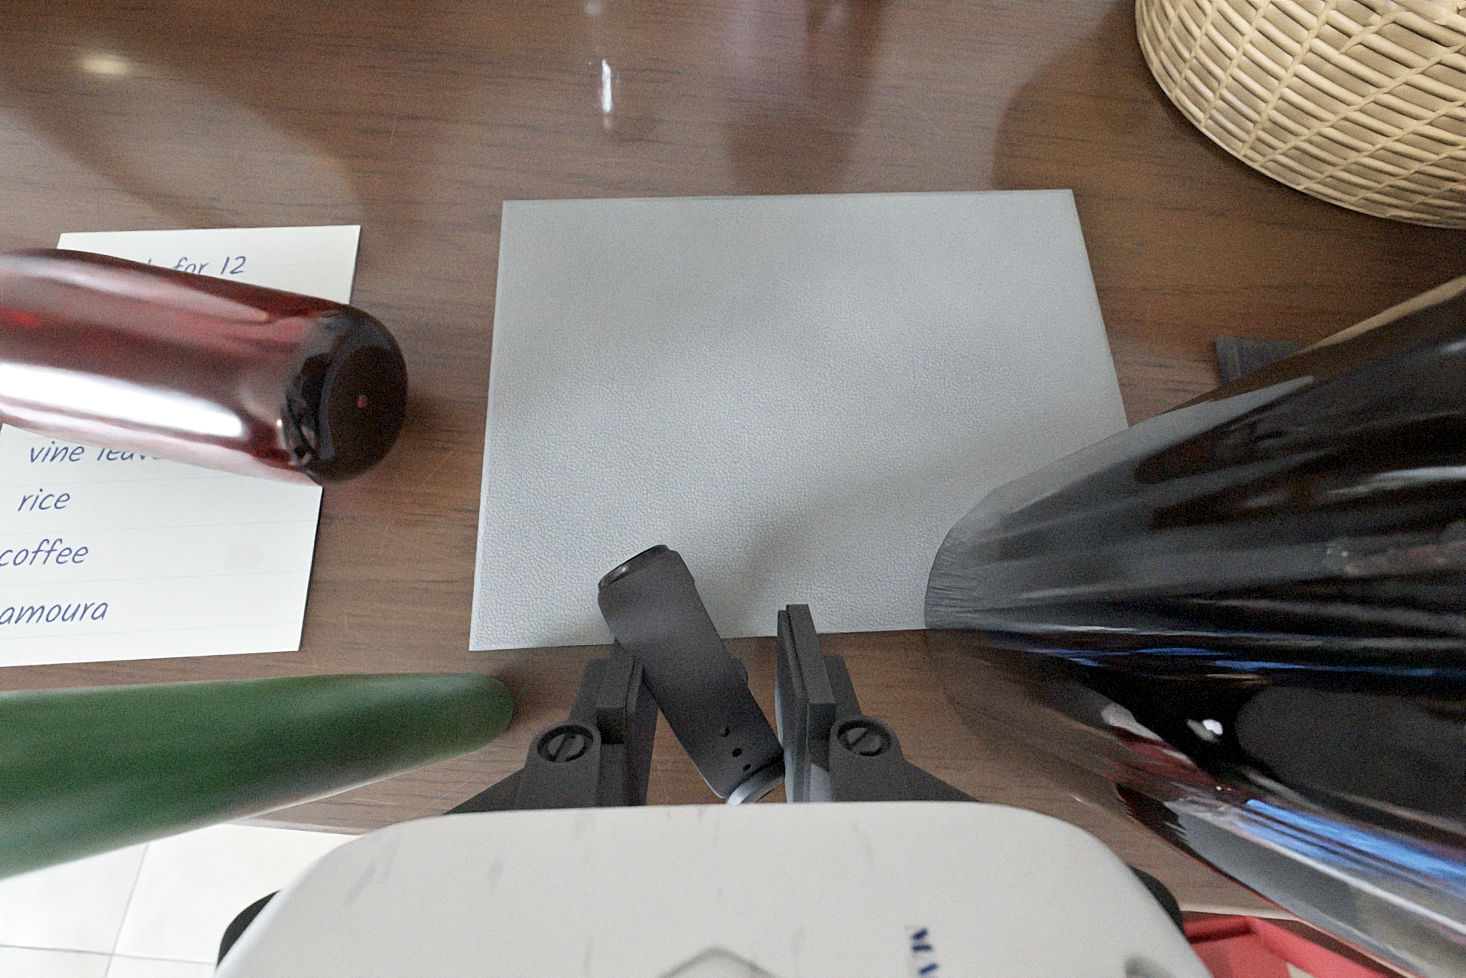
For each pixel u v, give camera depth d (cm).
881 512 20.3
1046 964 6.0
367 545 19.9
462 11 26.5
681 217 23.4
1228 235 24.2
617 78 25.6
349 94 25.0
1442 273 24.0
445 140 24.5
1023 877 6.9
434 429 21.0
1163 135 25.6
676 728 12.6
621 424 20.9
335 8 26.3
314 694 10.0
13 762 5.6
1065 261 23.3
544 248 22.8
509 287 22.3
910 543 20.0
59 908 89.5
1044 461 20.9
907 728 18.7
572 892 6.6
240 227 23.1
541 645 18.8
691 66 25.9
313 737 9.5
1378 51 19.2
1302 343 22.5
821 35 26.6
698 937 6.1
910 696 19.0
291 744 9.0
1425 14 17.1
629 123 25.0
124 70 25.1
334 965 5.9
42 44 25.3
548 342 21.7
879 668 19.2
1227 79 23.1
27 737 5.8
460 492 20.4
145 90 24.8
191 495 20.1
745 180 24.3
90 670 18.6
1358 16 18.8
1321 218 24.6
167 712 7.3
